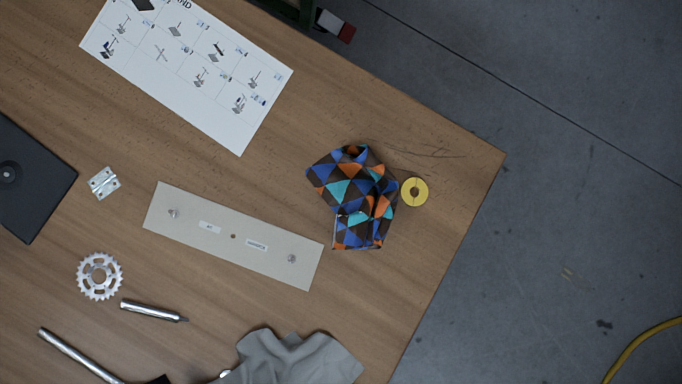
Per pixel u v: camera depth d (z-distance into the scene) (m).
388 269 2.384
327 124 2.397
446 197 2.390
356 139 2.395
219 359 2.376
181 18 2.405
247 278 2.383
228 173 2.392
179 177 2.392
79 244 2.386
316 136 2.395
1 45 2.403
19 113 2.397
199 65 2.401
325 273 2.383
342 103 2.398
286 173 2.392
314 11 2.955
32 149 2.376
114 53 2.402
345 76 2.401
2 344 2.377
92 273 2.383
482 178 2.392
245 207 2.389
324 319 2.379
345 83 2.400
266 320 2.379
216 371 2.375
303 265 2.380
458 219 2.388
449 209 2.389
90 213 2.388
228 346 2.377
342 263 2.384
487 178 2.392
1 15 2.406
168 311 2.367
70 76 2.400
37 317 2.379
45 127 2.396
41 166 2.374
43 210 2.370
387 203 2.341
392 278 2.383
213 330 2.378
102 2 2.407
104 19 2.405
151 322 2.379
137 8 2.406
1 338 2.377
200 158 2.393
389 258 2.385
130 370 2.375
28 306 2.380
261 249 2.381
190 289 2.382
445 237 2.387
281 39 2.404
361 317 2.380
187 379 2.374
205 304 2.380
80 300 2.381
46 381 2.373
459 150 2.394
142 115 2.397
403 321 2.379
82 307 2.380
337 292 2.382
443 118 2.397
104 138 2.395
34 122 2.396
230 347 2.377
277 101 2.399
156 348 2.377
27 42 2.403
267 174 2.392
